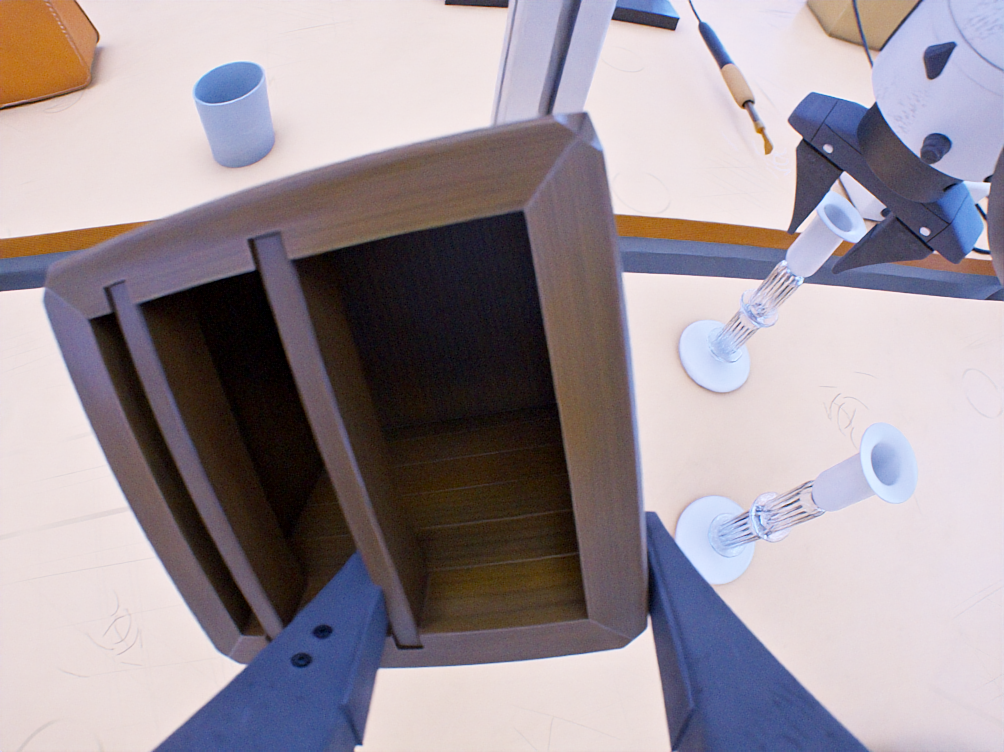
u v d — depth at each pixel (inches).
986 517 19.59
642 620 4.45
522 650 4.67
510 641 4.63
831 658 16.61
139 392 4.21
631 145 26.48
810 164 11.53
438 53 28.48
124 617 15.13
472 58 28.51
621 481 3.89
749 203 25.77
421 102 26.35
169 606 15.56
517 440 7.45
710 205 25.28
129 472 4.20
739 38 34.13
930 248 10.29
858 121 9.75
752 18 36.34
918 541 18.84
